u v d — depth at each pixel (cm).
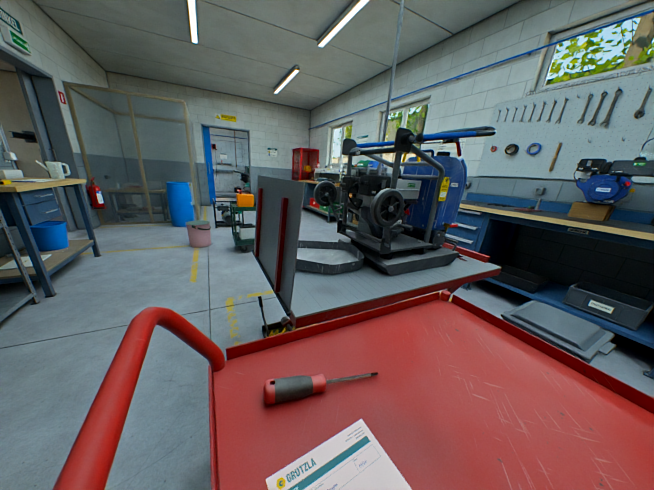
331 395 36.1
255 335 153.8
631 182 153.1
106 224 393.8
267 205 100.1
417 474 26.8
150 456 85.5
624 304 152.5
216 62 410.7
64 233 222.0
